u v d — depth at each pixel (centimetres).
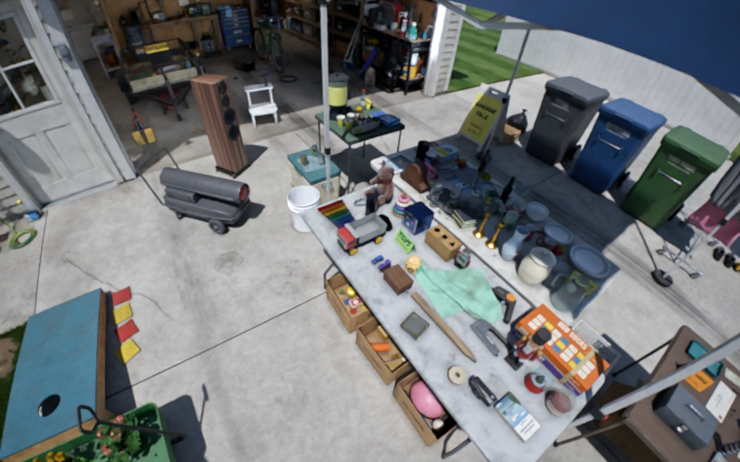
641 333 225.4
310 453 172.7
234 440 175.9
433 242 183.2
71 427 148.2
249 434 178.6
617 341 221.3
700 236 306.5
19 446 137.7
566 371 125.7
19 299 235.5
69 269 260.2
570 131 349.5
